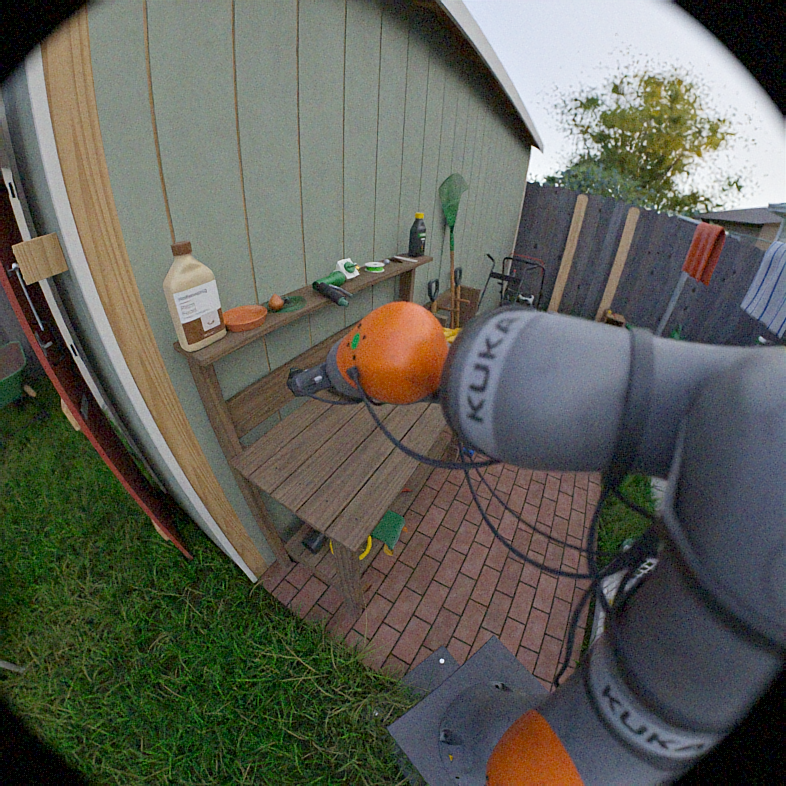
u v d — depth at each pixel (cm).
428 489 177.1
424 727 45.1
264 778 60.7
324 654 101.0
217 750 66.5
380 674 99.1
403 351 32.9
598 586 18.9
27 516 128.8
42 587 91.2
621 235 317.7
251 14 40.2
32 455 154.9
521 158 287.7
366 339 35.9
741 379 9.6
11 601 86.8
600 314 369.4
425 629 114.3
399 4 67.6
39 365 228.4
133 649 89.8
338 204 92.0
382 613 120.0
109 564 116.7
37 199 47.0
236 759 66.3
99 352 67.3
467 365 23.2
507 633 111.0
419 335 33.2
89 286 42.2
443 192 150.2
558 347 18.8
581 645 98.2
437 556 143.1
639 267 323.5
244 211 66.1
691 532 9.3
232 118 51.4
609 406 17.4
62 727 57.3
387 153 101.0
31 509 129.4
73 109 27.6
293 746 74.7
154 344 59.1
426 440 90.9
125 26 25.7
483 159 187.6
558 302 395.8
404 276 141.9
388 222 120.4
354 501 73.1
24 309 51.8
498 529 155.0
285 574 131.9
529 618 115.7
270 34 46.2
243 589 118.2
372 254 119.7
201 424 78.0
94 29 22.5
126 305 50.6
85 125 30.4
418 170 123.6
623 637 14.9
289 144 66.8
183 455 75.4
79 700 65.8
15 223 63.1
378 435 91.9
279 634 100.5
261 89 52.8
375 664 102.1
